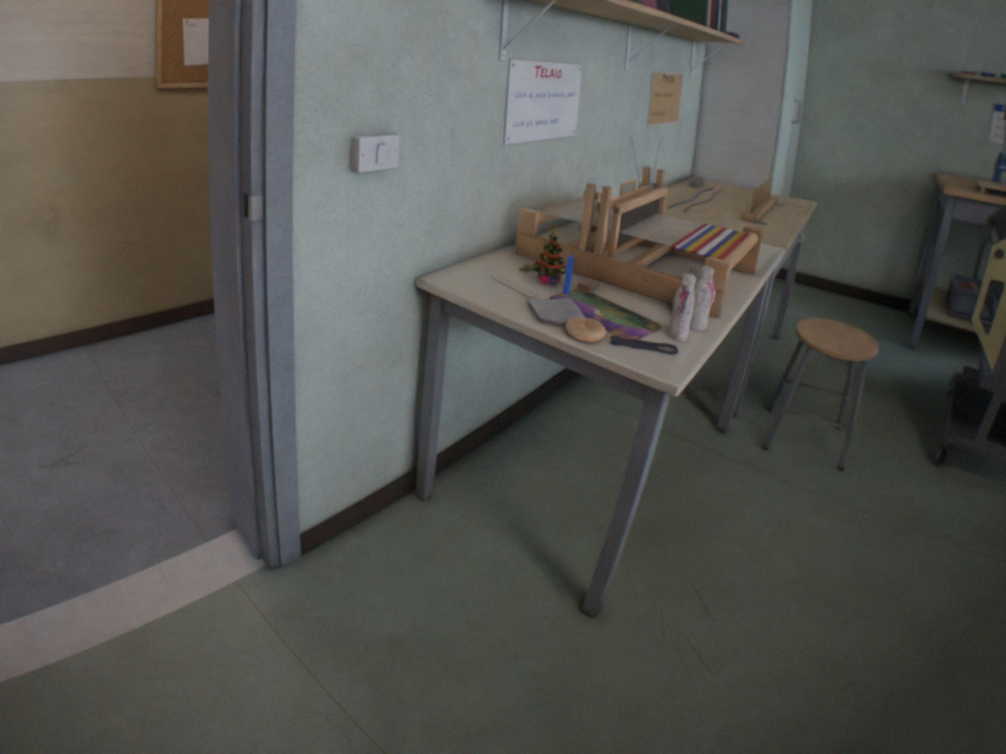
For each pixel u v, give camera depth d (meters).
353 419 1.360
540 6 1.613
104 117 2.206
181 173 2.489
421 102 1.333
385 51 1.229
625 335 1.114
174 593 1.133
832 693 0.758
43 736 0.702
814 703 0.749
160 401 1.940
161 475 1.554
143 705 0.826
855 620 0.929
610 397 2.078
